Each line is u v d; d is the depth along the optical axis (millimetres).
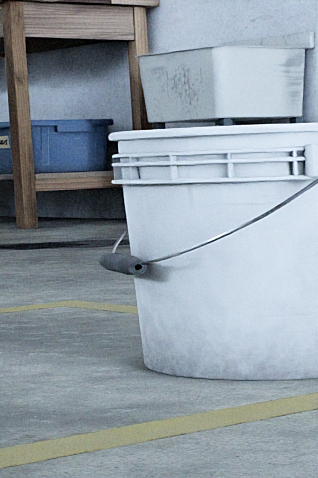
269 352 1102
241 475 778
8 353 1320
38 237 3440
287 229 1087
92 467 812
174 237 1119
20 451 863
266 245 1089
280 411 968
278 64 3612
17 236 3525
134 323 1530
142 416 969
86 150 4132
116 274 2212
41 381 1142
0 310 1716
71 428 934
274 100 3616
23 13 3911
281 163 1079
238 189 1086
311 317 1100
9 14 3887
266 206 1085
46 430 930
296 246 1090
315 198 1087
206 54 3528
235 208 1089
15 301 1827
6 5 3894
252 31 3864
